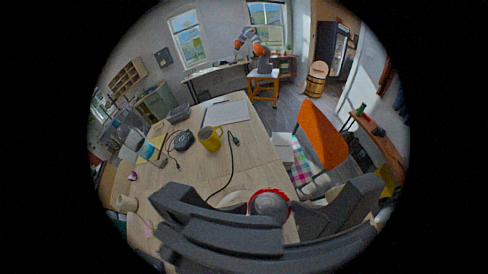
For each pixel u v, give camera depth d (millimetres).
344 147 311
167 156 463
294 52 1797
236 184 345
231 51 1659
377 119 680
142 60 1054
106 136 508
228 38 1432
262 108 1781
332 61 1579
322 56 1748
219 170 387
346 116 1220
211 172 385
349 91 1011
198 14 881
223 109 633
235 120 549
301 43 1453
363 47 471
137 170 420
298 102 1787
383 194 442
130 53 785
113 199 230
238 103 652
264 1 895
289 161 499
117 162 1476
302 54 1609
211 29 1202
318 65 1470
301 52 1602
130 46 684
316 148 500
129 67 899
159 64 1261
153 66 1276
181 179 374
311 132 531
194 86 1999
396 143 431
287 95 1977
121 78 868
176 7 610
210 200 314
